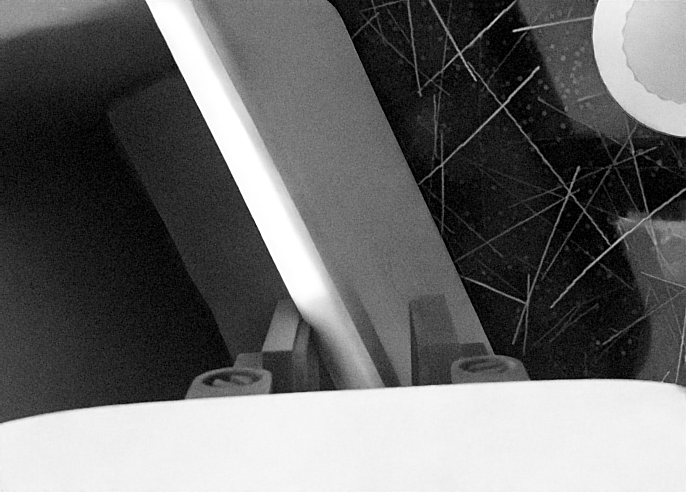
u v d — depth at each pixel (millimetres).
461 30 314
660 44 202
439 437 118
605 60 235
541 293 329
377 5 317
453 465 109
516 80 315
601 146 315
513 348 335
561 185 320
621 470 110
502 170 322
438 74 319
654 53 203
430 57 318
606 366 331
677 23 201
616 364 330
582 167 317
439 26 315
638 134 312
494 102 318
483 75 316
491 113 318
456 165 324
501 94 317
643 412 132
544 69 312
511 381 170
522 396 138
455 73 318
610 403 135
